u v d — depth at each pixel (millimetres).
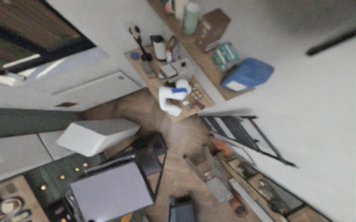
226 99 407
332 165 347
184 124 1729
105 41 718
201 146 1698
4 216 703
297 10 210
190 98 854
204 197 1607
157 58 862
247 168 1273
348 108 235
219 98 733
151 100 1754
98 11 545
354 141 261
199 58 414
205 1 369
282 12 229
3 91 774
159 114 1732
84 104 1506
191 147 1689
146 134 1684
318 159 378
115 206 611
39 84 844
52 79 848
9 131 863
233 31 350
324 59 220
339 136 281
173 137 1696
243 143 747
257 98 443
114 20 616
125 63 1016
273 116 430
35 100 1007
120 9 576
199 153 1683
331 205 465
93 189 617
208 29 314
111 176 630
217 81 406
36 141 942
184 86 390
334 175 364
